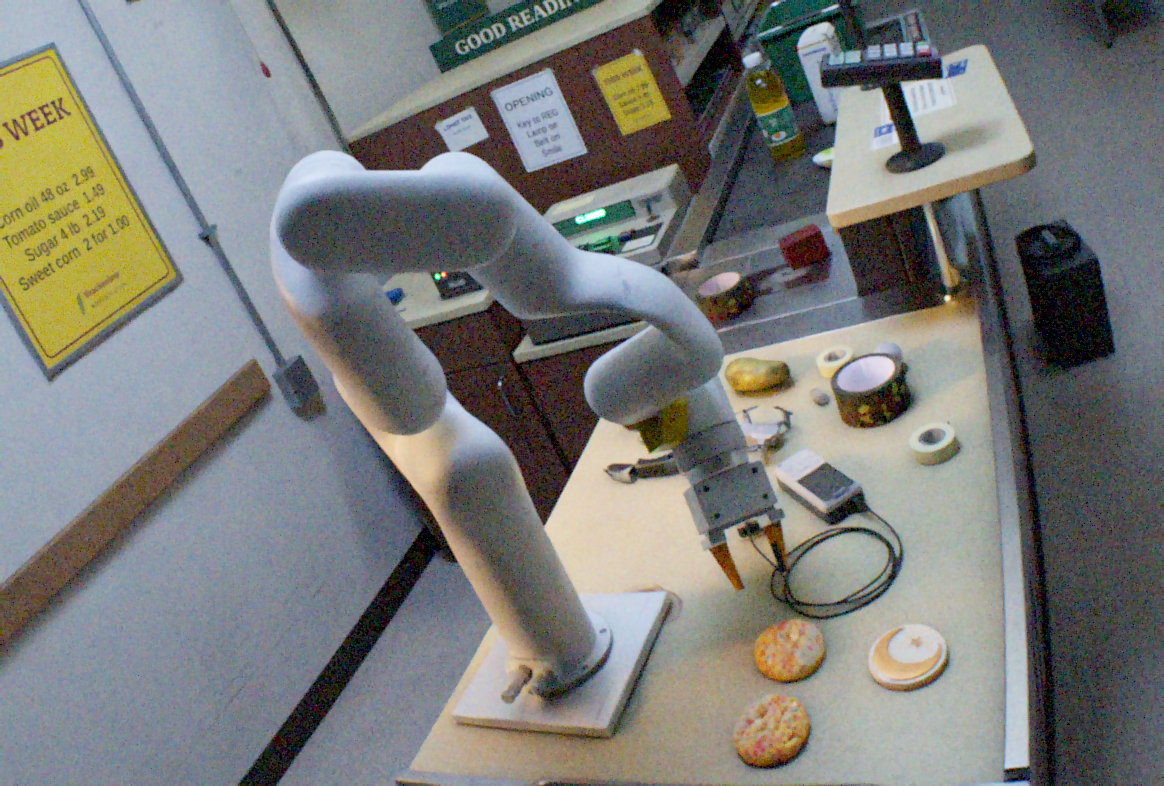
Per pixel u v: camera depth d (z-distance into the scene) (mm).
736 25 6285
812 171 1927
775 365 1222
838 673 740
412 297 2635
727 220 1933
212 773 2102
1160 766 1037
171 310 2405
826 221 1654
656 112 2375
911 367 1098
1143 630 1277
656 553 1056
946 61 1439
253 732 2233
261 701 2282
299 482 2598
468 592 2667
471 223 722
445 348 2438
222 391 2430
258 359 2600
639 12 2269
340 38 3292
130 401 2234
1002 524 744
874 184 1149
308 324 822
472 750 900
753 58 2041
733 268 1692
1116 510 1556
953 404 982
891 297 1281
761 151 2239
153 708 2036
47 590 1893
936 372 1056
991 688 622
